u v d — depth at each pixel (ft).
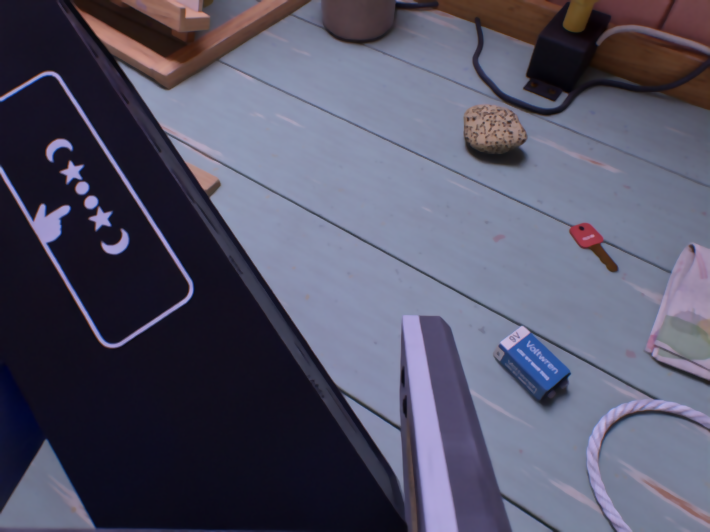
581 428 1.255
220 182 1.671
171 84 1.911
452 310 1.428
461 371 0.283
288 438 0.280
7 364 0.292
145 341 0.293
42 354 0.293
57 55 0.331
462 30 2.166
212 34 2.009
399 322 1.404
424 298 1.447
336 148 1.767
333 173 1.702
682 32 1.874
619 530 1.117
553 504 1.160
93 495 0.276
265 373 0.287
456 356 0.297
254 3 2.246
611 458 1.218
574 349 1.371
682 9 1.827
